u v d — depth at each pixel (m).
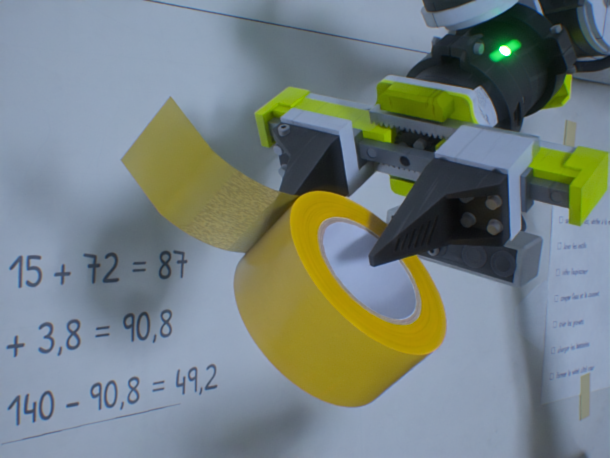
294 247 0.368
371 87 0.818
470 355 0.956
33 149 0.588
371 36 0.814
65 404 0.616
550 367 1.073
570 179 0.415
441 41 0.476
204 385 0.702
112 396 0.643
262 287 0.378
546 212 1.048
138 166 0.397
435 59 0.480
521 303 1.021
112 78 0.626
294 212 0.386
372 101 0.820
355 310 0.366
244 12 0.707
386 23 0.827
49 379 0.606
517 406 1.029
